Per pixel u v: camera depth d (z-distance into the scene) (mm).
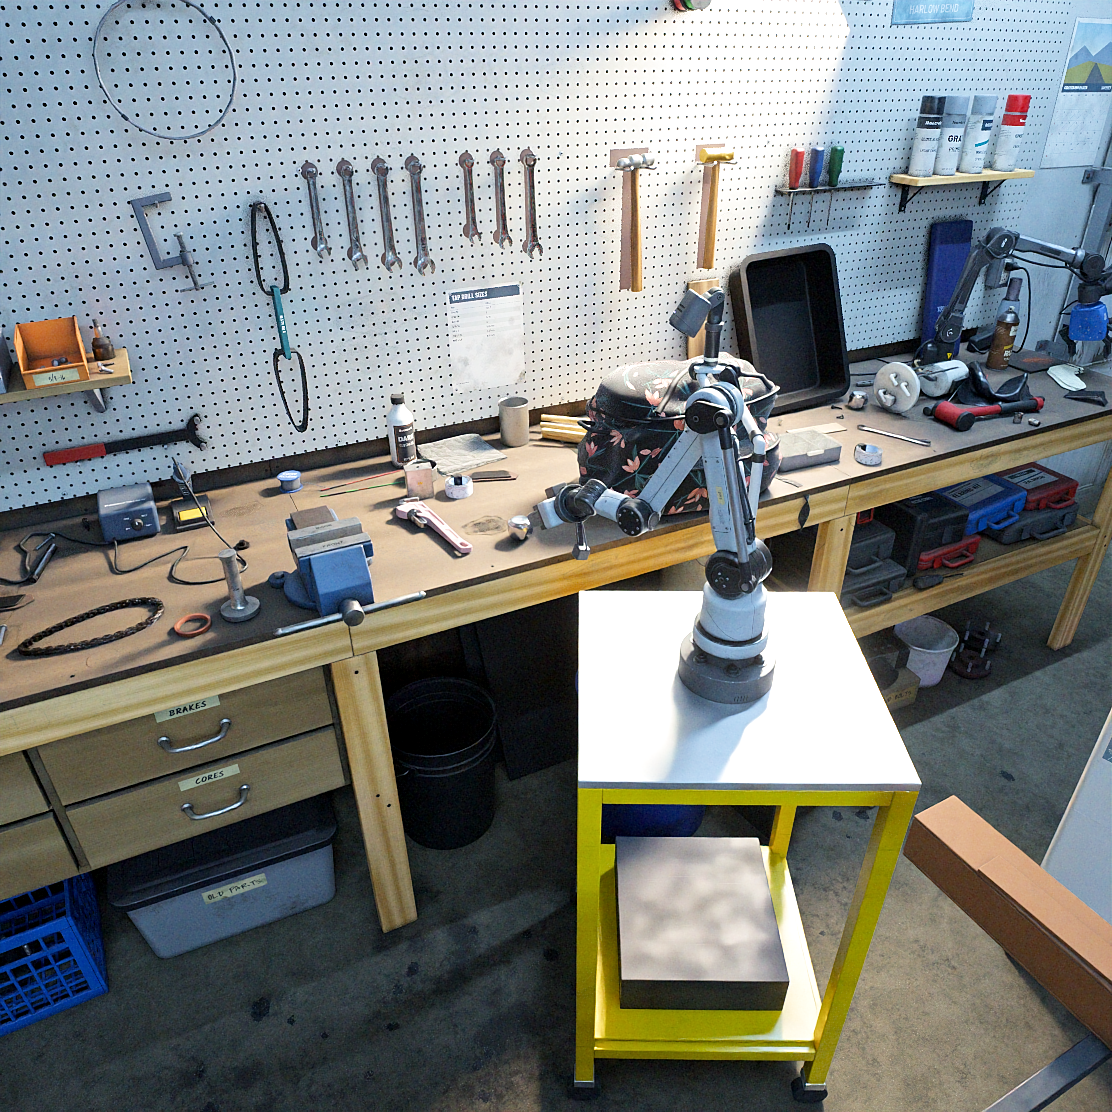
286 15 1582
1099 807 1638
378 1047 1777
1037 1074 874
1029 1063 1728
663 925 1670
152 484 1907
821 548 2091
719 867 1789
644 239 2151
